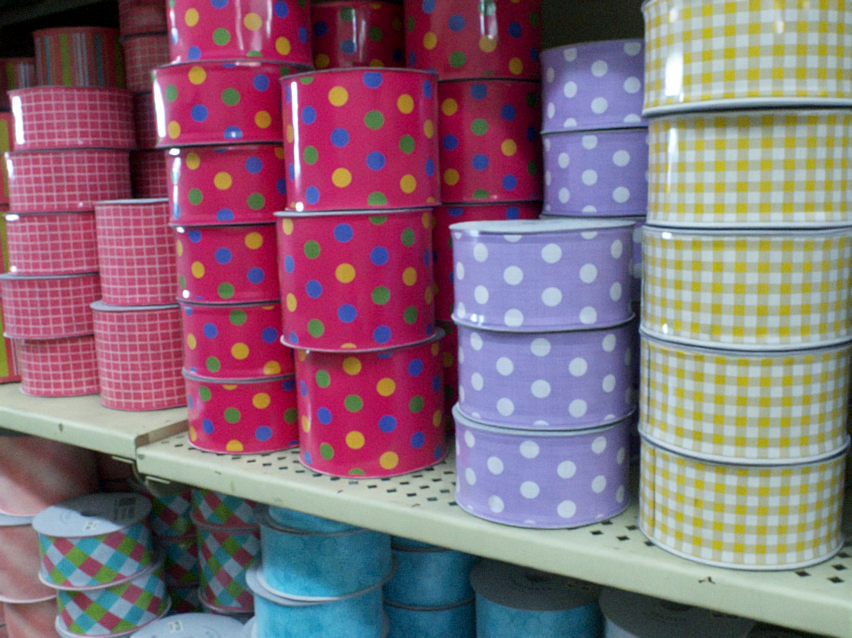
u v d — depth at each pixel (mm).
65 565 919
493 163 716
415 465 667
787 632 895
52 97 862
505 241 529
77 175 874
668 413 498
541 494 548
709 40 442
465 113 711
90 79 1003
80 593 936
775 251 449
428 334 664
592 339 539
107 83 1014
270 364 717
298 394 687
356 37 767
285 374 726
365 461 654
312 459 677
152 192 982
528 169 731
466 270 556
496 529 557
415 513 591
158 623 956
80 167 875
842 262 460
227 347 710
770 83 432
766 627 934
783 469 470
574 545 528
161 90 679
